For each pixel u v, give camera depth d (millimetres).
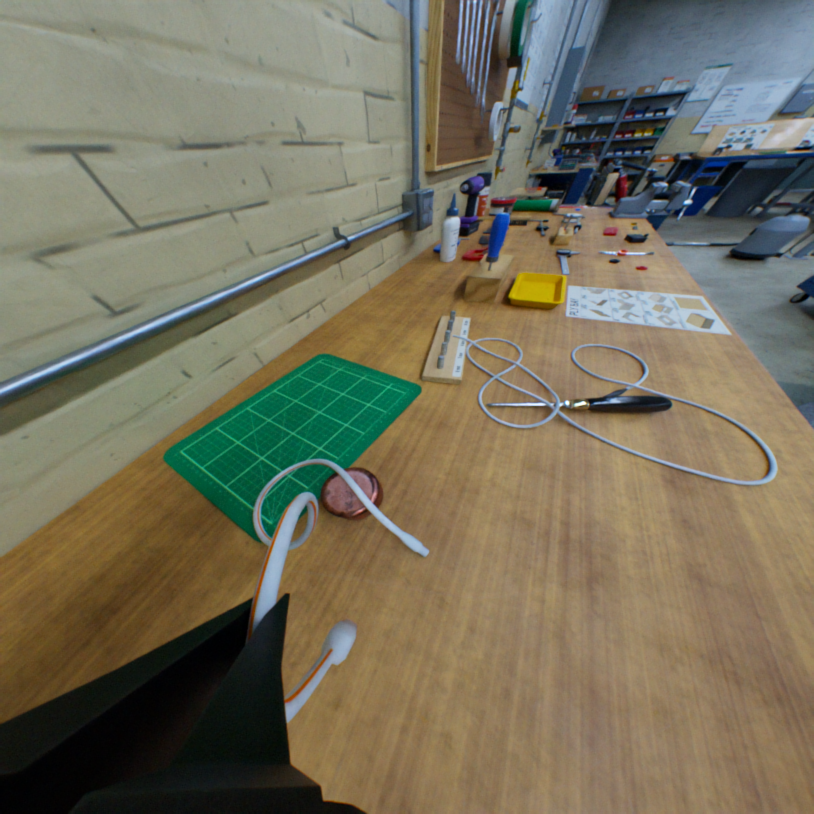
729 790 137
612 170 1424
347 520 249
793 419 305
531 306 542
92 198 216
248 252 351
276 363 447
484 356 429
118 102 210
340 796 142
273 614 70
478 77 736
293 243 410
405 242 758
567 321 496
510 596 200
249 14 262
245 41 267
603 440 295
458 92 664
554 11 1288
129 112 217
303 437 323
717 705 157
